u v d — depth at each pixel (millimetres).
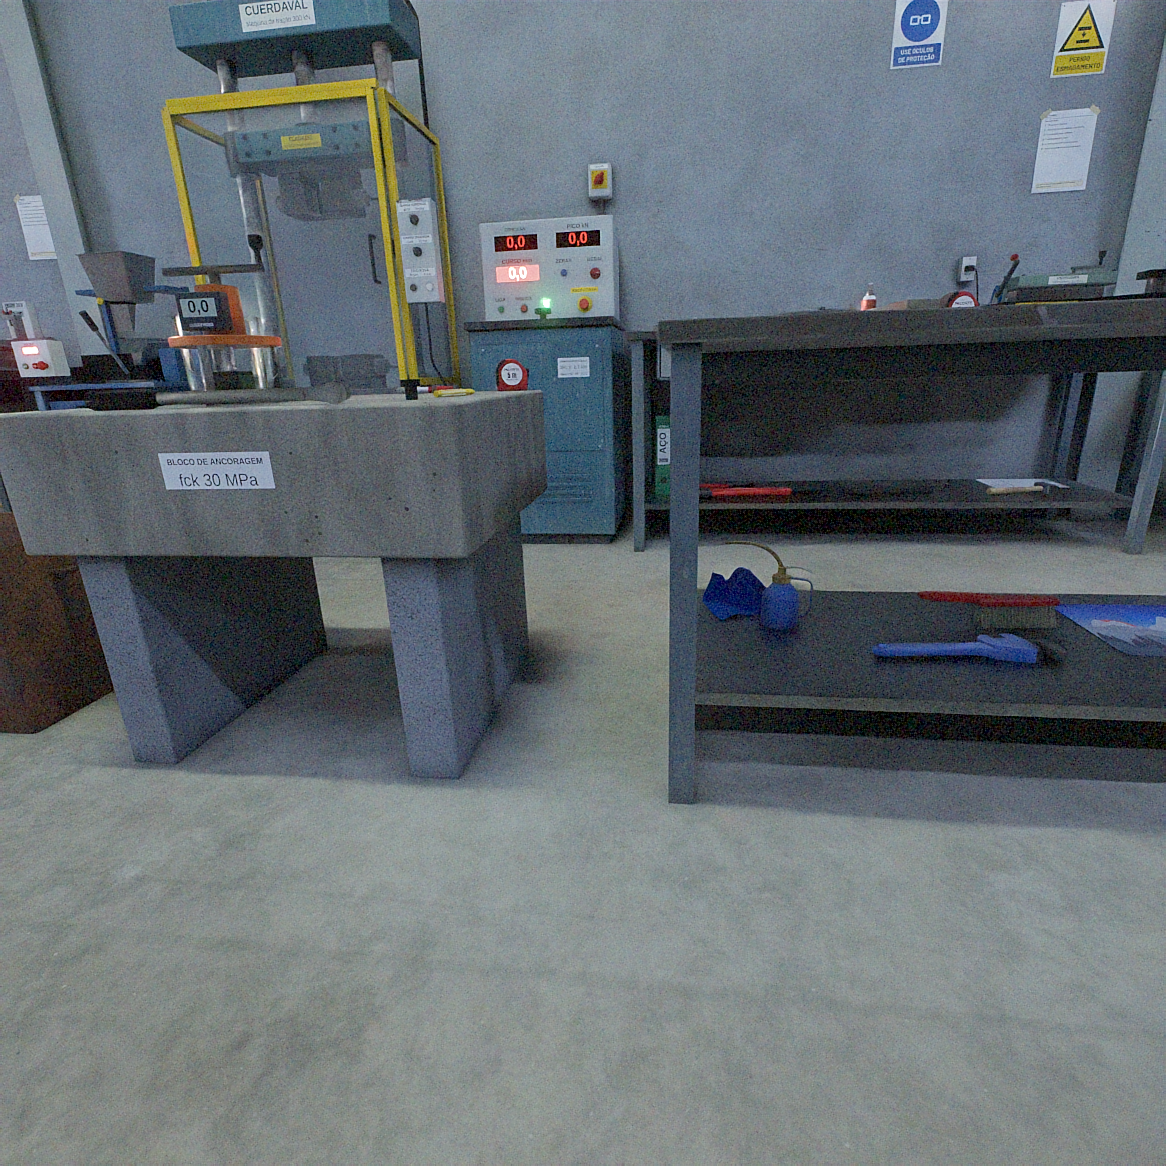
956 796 1155
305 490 1070
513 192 3071
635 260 3090
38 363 2869
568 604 2185
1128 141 2697
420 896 972
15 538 1823
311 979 843
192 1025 788
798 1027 761
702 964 846
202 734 1400
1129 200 2758
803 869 999
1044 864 993
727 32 2767
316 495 1070
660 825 1107
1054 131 2719
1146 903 916
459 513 1046
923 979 815
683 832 1088
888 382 3106
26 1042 774
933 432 3148
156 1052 757
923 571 2404
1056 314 830
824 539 2893
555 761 1300
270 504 1087
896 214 2889
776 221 2960
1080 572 2334
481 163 3051
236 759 1345
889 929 888
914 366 1454
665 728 1407
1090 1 2574
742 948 867
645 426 3226
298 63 2618
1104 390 2879
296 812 1172
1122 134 2692
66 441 1102
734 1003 792
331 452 1043
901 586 2251
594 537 2935
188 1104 701
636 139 2935
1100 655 1223
